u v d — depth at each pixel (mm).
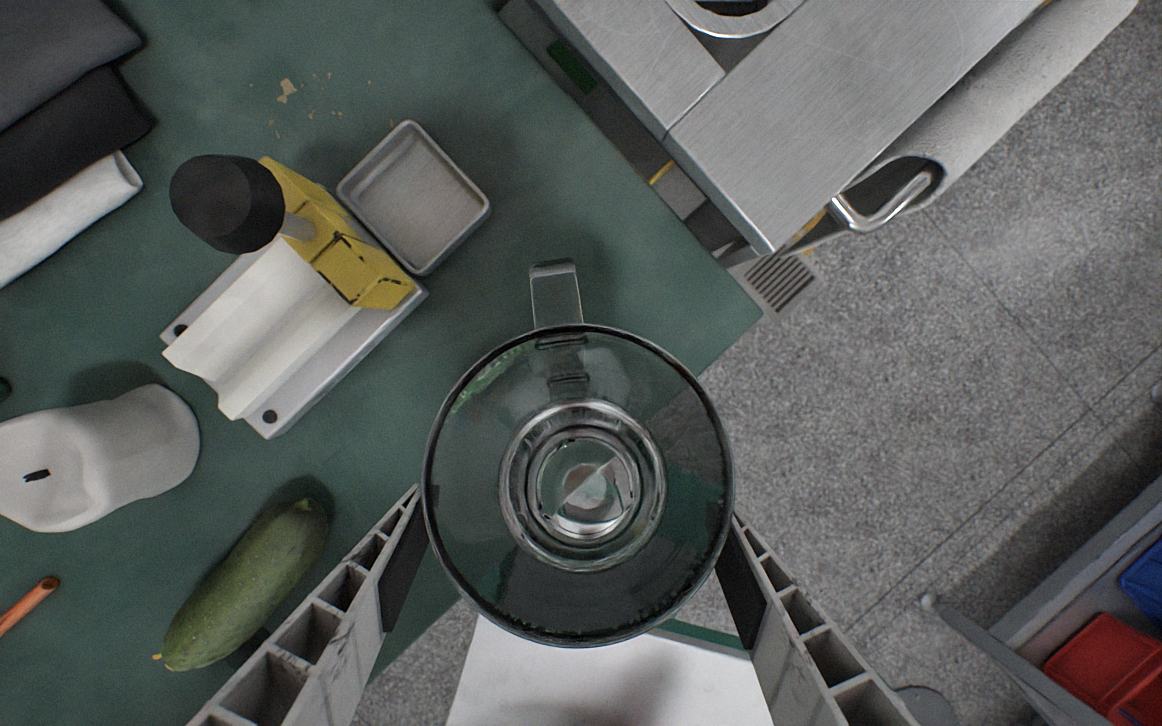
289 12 299
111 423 263
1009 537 1196
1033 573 1206
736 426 1150
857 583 1191
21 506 247
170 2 296
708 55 261
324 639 84
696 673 413
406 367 318
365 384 317
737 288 322
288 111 303
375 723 1172
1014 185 1131
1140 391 1180
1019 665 950
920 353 1153
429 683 1169
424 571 328
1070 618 997
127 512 318
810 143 267
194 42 298
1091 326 1163
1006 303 1151
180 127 301
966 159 307
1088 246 1148
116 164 298
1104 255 1152
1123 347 1170
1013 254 1143
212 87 300
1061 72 305
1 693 324
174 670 309
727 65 298
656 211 316
